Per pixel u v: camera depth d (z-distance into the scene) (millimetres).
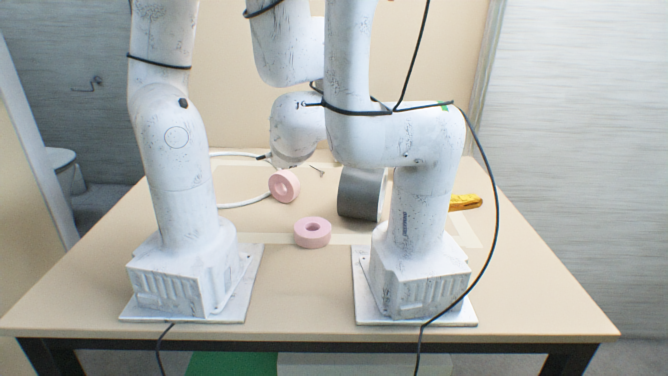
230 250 514
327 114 400
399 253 501
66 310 503
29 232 1203
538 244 672
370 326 496
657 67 1007
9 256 1128
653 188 1194
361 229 699
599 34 969
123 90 2311
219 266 485
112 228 678
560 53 994
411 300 477
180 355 1425
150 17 463
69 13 2095
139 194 792
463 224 724
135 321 487
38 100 2349
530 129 1102
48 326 478
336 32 346
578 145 1124
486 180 901
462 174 928
